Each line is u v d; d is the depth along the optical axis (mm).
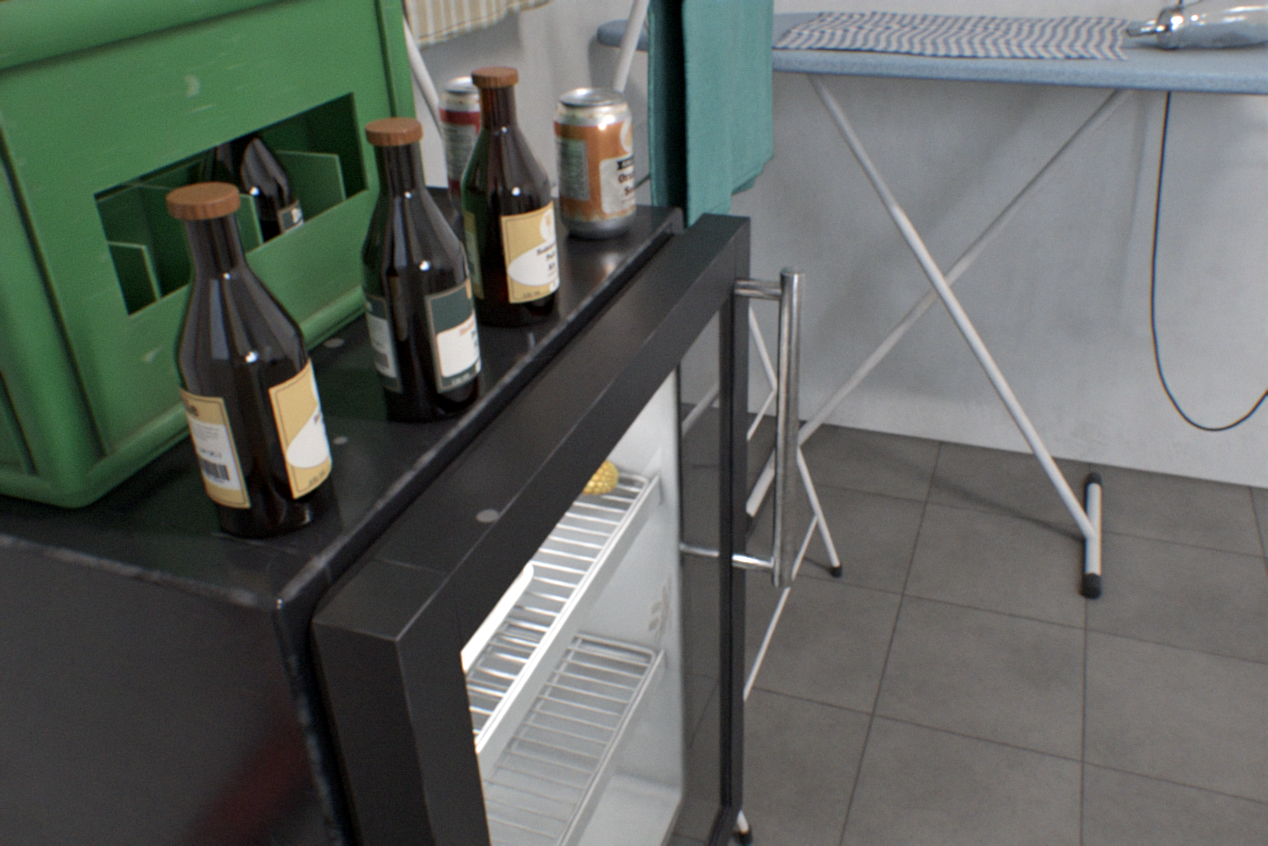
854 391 2346
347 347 750
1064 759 1550
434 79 1432
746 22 1242
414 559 541
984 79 1524
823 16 1849
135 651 564
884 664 1730
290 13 676
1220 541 1991
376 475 604
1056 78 1491
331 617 504
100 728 613
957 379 2253
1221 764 1534
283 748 560
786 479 1034
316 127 846
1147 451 2188
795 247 2236
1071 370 2162
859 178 2123
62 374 545
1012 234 2074
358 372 716
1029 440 1920
